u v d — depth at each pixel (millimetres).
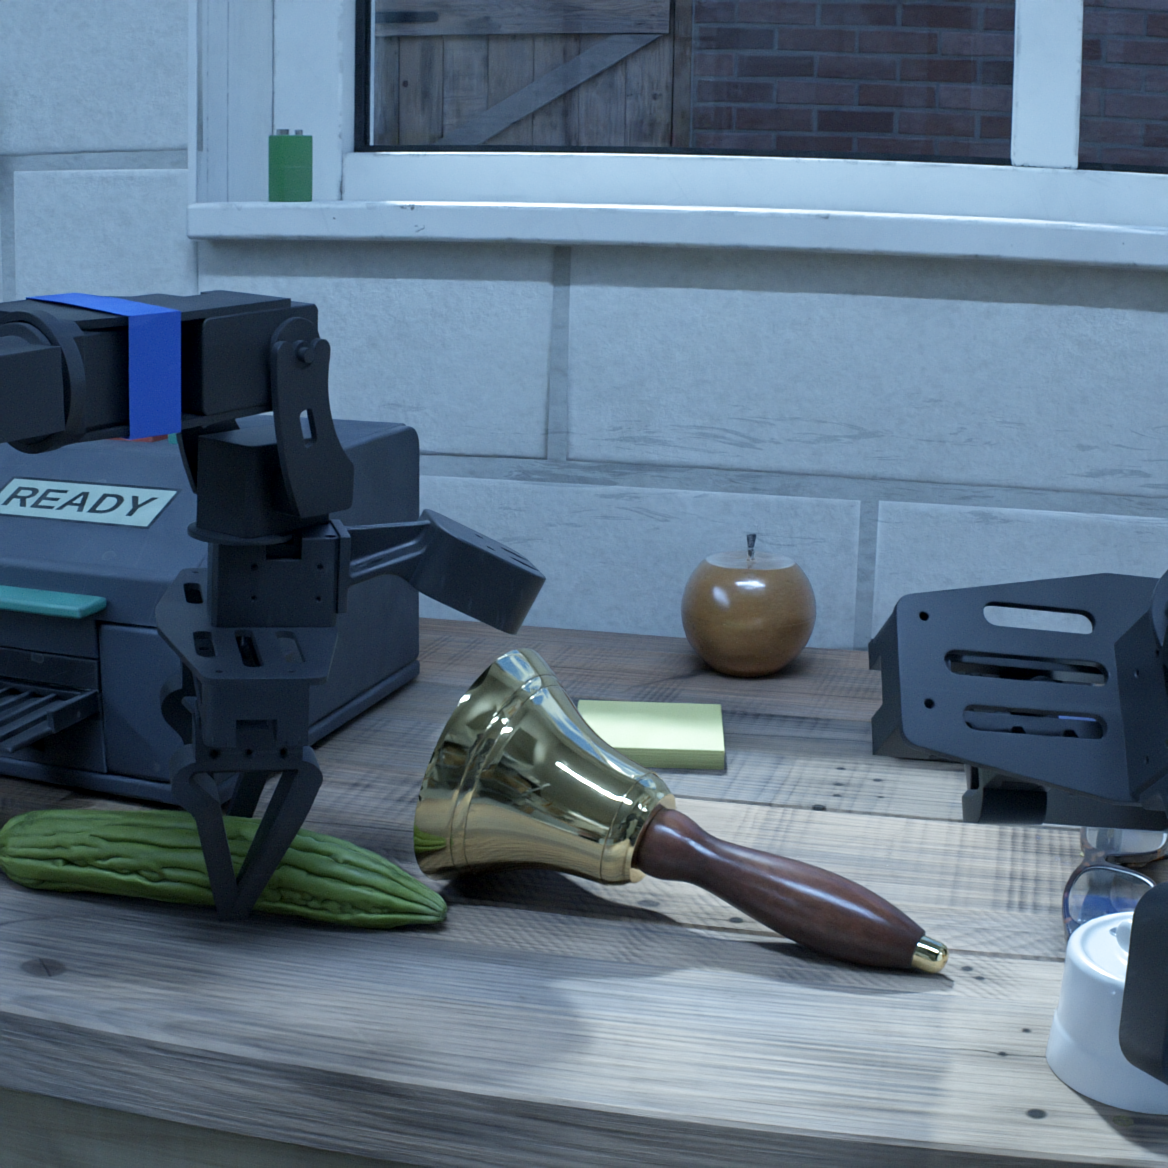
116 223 1107
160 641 730
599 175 1151
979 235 962
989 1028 564
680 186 1140
